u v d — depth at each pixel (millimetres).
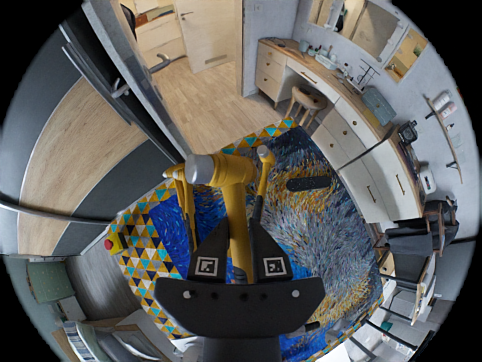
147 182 976
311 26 530
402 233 572
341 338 279
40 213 243
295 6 392
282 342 309
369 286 339
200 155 136
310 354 272
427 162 351
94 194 636
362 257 376
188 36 993
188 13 624
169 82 1625
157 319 335
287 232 412
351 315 312
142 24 725
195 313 68
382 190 675
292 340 308
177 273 386
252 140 484
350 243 393
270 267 108
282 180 449
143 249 401
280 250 125
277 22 597
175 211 431
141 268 385
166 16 794
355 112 587
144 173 865
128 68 143
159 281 85
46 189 261
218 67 1674
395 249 630
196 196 441
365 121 552
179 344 298
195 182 137
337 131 821
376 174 685
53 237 416
